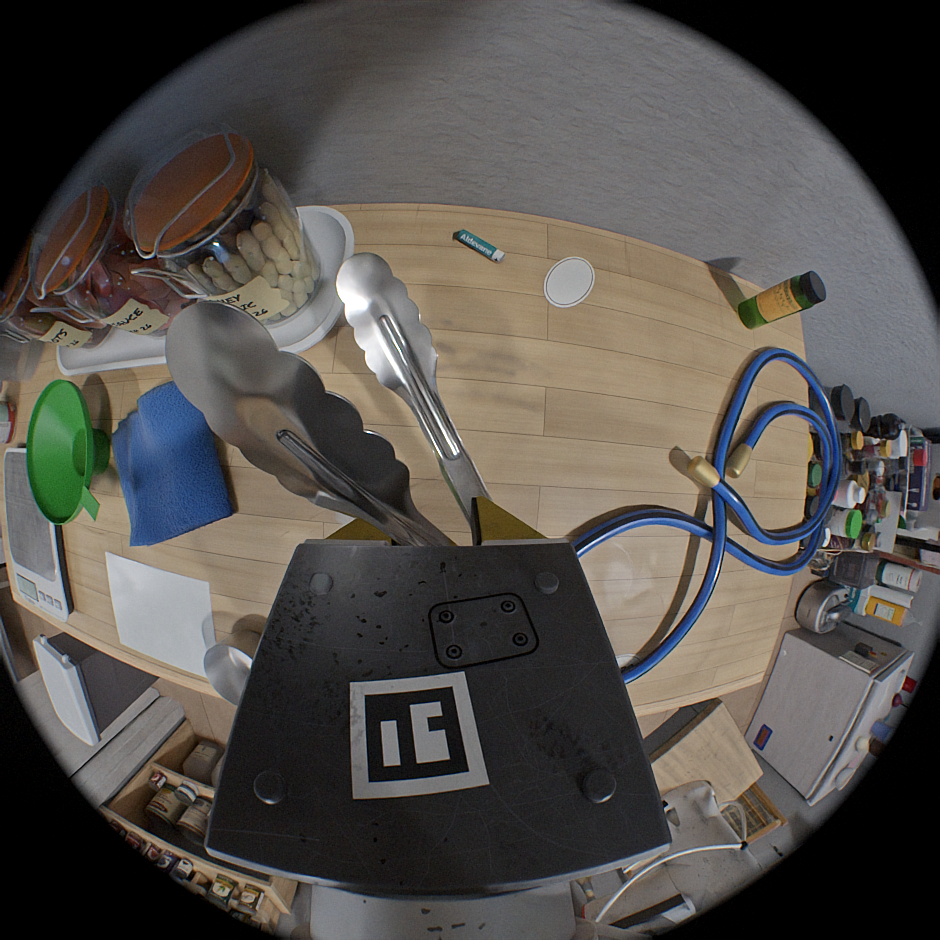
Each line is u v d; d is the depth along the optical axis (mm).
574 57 97
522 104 139
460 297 259
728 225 206
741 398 266
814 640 1140
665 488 279
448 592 82
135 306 172
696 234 235
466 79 122
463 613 77
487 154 190
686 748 341
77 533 240
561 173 202
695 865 214
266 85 106
